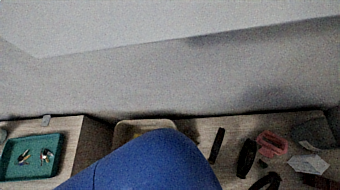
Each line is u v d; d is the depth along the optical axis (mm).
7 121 563
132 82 337
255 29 207
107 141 648
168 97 424
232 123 569
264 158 507
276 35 219
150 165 122
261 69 302
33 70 284
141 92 388
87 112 531
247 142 507
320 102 499
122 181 119
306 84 371
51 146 488
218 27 88
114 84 344
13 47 227
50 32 88
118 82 336
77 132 496
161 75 313
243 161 509
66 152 475
